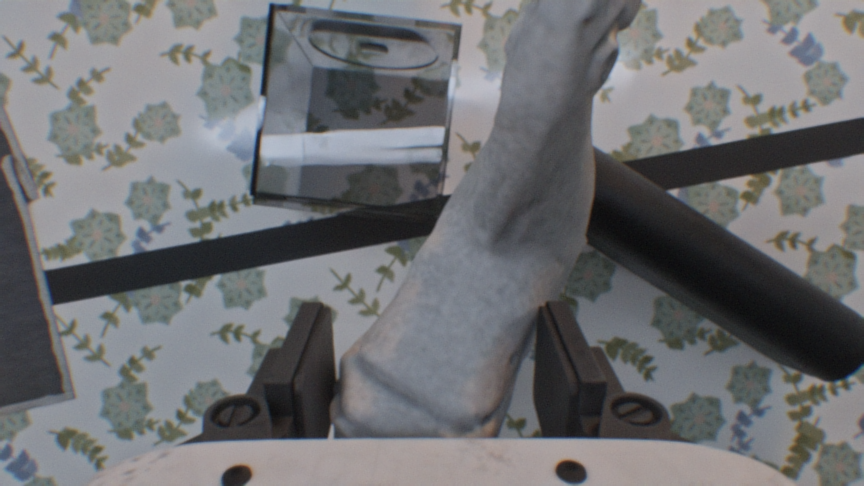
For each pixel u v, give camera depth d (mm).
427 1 305
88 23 306
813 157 307
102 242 310
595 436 113
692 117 307
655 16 305
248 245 310
